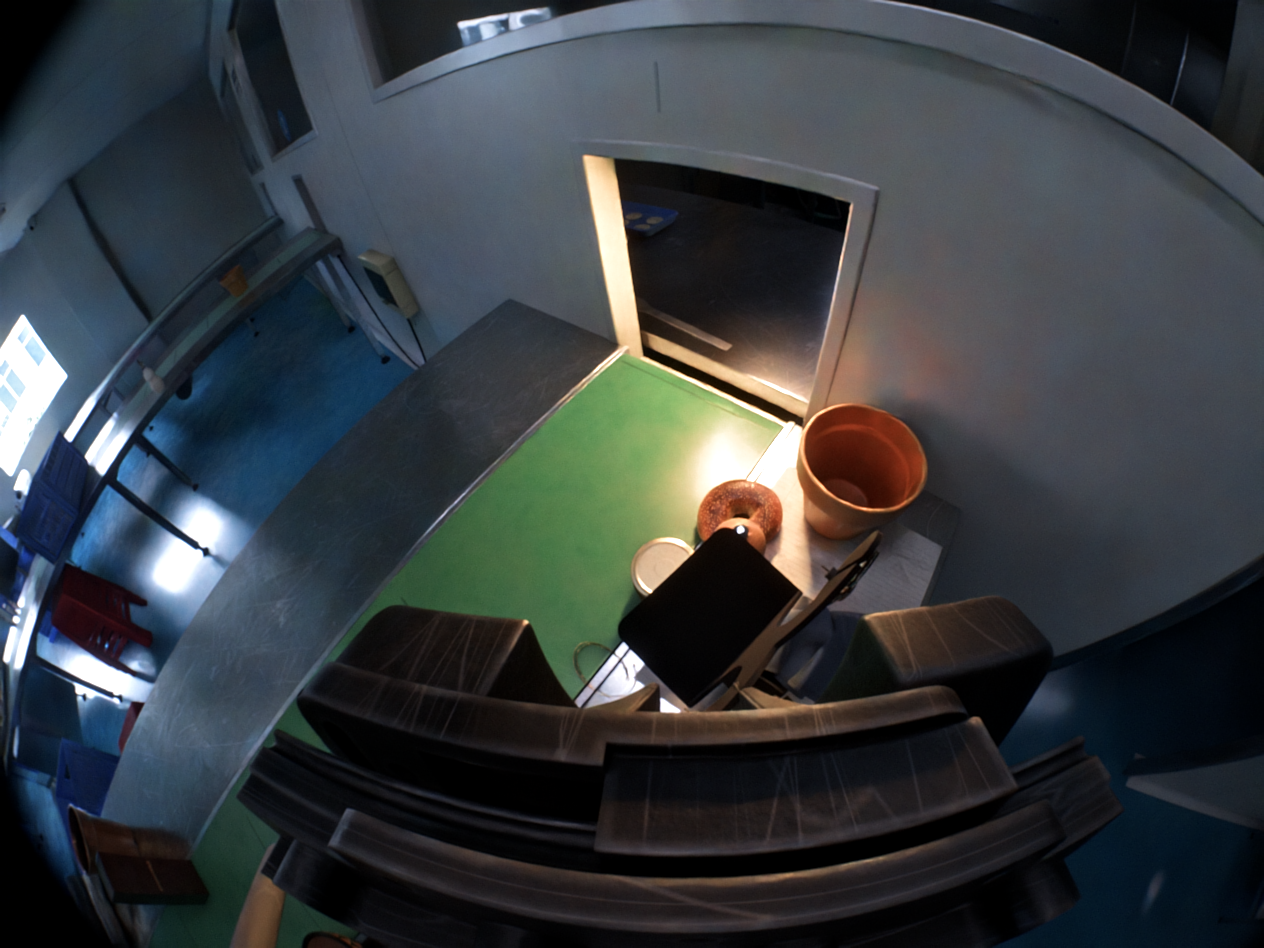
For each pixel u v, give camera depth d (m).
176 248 1.985
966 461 0.463
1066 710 0.869
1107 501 0.346
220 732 0.309
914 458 0.438
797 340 0.756
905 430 0.446
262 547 0.513
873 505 0.509
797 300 0.831
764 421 0.622
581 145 0.449
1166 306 0.195
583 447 0.606
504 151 0.529
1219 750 0.337
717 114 0.339
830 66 0.248
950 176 0.264
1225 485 0.212
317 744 0.340
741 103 0.318
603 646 0.440
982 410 0.402
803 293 0.846
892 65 0.220
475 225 0.727
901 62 0.214
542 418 0.646
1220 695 0.647
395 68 0.748
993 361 0.357
